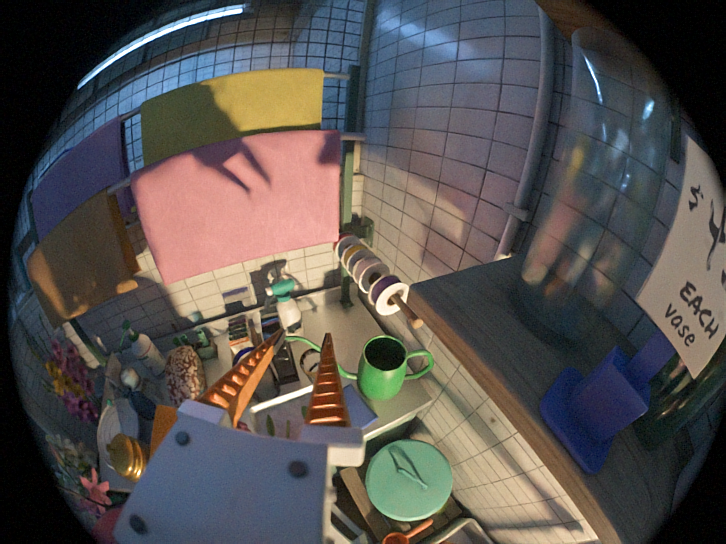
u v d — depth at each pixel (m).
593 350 0.137
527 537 0.281
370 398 0.550
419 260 0.510
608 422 0.065
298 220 0.455
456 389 0.500
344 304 0.822
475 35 0.157
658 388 0.090
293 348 0.657
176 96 0.195
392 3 0.204
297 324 0.642
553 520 0.223
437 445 0.644
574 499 0.062
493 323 0.156
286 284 0.572
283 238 0.463
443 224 0.410
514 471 0.350
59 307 0.146
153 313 0.503
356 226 0.669
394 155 0.468
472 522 0.477
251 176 0.347
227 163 0.305
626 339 0.148
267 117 0.345
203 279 0.557
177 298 0.535
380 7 0.236
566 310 0.178
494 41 0.143
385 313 0.478
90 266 0.204
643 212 0.103
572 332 0.153
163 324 0.544
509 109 0.203
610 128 0.095
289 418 0.490
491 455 0.417
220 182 0.320
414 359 0.648
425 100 0.322
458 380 0.486
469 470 0.505
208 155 0.275
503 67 0.166
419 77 0.302
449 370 0.510
